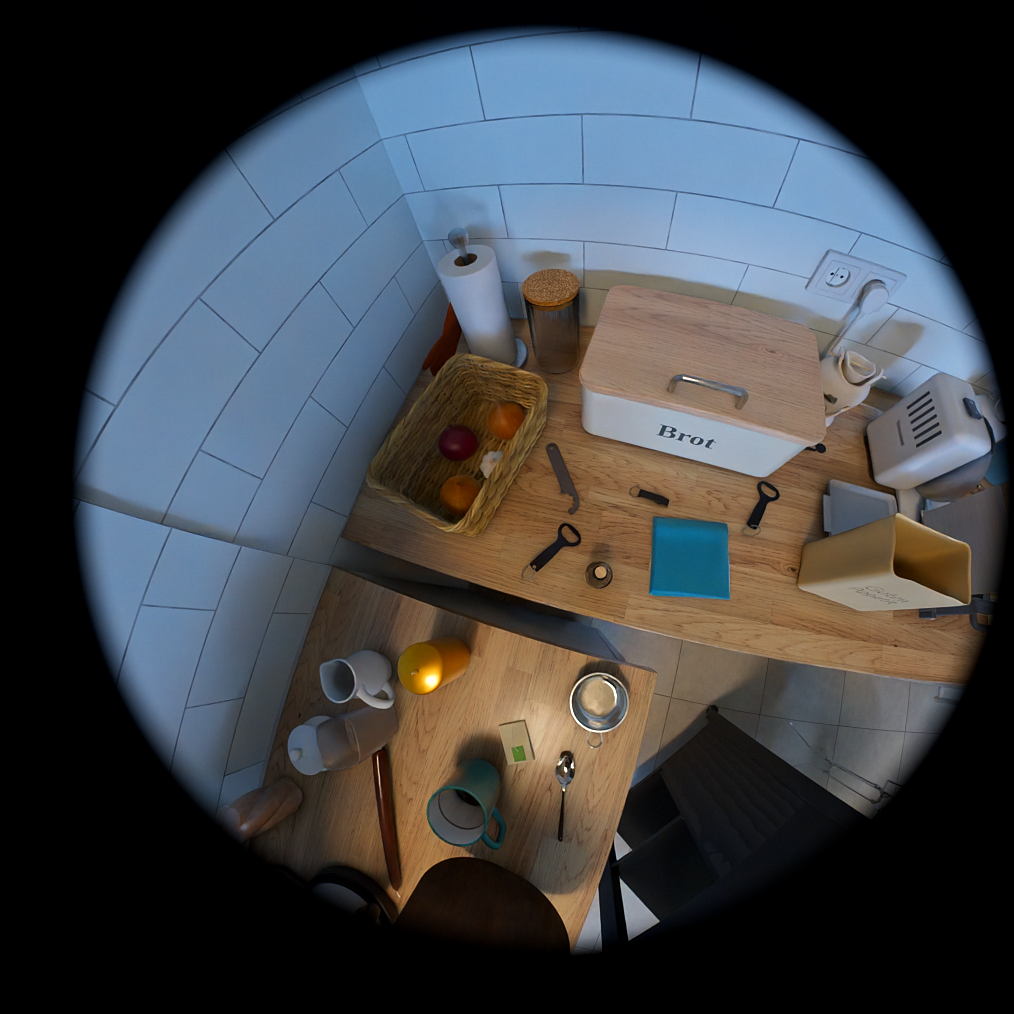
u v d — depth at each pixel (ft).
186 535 0.957
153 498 0.836
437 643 1.307
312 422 1.490
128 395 0.697
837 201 1.011
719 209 1.271
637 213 1.424
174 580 0.922
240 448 1.146
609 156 1.196
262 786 1.315
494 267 1.516
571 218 1.545
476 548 1.732
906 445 1.323
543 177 1.363
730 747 2.635
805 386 1.331
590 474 1.820
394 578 2.427
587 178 1.321
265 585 1.352
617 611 1.534
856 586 1.118
